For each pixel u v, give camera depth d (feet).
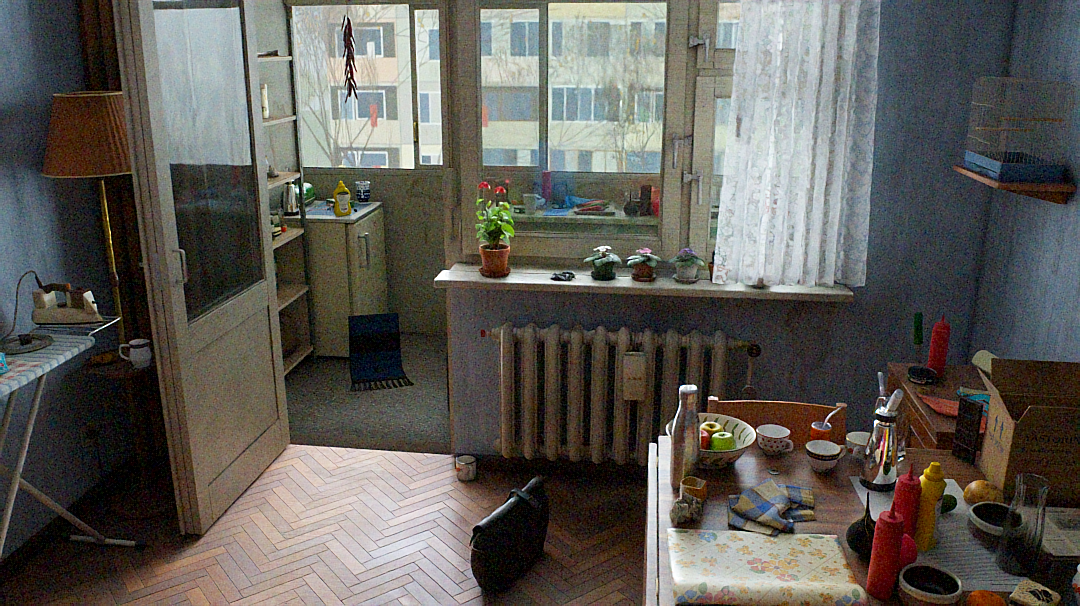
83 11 10.531
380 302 17.560
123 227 11.490
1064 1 8.674
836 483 7.043
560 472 12.322
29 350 8.943
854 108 10.461
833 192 10.201
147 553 10.376
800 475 7.180
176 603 9.449
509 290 11.697
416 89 17.042
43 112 10.217
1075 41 8.430
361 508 11.451
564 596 9.630
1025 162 9.349
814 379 11.496
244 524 11.041
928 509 5.963
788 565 5.915
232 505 11.497
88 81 10.979
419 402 14.822
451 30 11.255
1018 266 9.676
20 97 9.810
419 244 17.889
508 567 9.695
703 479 7.126
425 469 12.506
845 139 10.126
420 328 18.417
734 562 5.957
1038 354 9.084
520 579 9.939
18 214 9.874
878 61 10.271
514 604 9.490
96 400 11.489
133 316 11.772
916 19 10.081
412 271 18.076
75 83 10.783
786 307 11.270
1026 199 9.515
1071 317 8.382
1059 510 6.447
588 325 11.693
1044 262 9.021
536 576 9.995
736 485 7.026
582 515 11.292
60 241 10.641
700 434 6.853
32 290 10.165
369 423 14.004
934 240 10.779
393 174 17.565
